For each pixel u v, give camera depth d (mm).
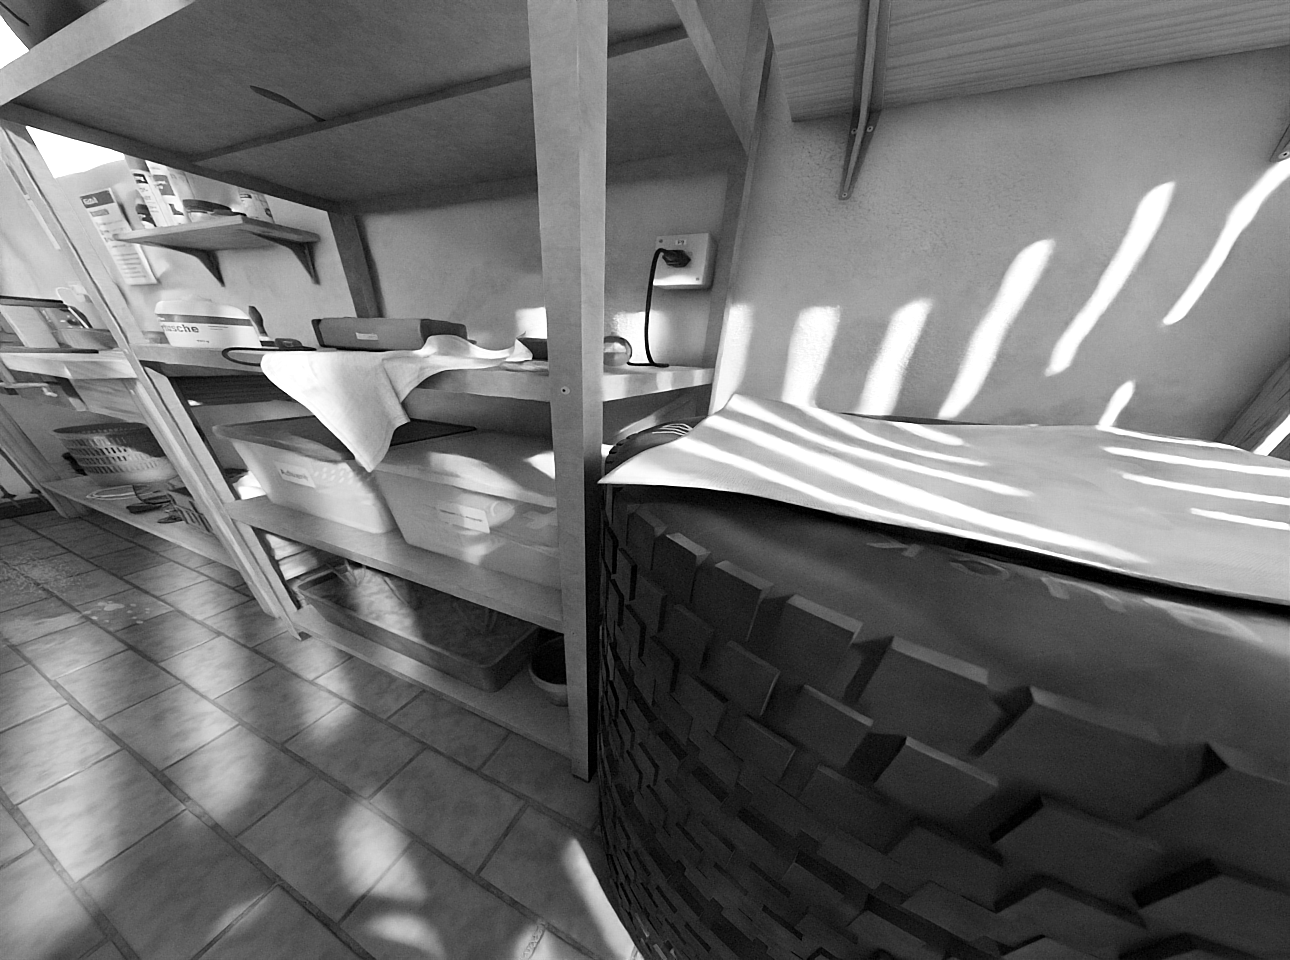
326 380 478
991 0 341
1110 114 437
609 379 388
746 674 177
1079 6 343
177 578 1295
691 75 424
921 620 134
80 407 943
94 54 396
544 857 628
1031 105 455
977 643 125
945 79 438
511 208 744
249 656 995
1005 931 156
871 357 626
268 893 575
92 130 590
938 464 384
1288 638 119
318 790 707
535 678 736
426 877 599
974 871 144
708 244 600
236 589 1257
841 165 537
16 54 1228
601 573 339
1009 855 138
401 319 721
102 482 1556
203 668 953
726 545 184
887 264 567
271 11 364
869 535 177
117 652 990
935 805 140
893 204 539
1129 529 243
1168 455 383
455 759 773
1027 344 548
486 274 823
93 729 797
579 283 306
